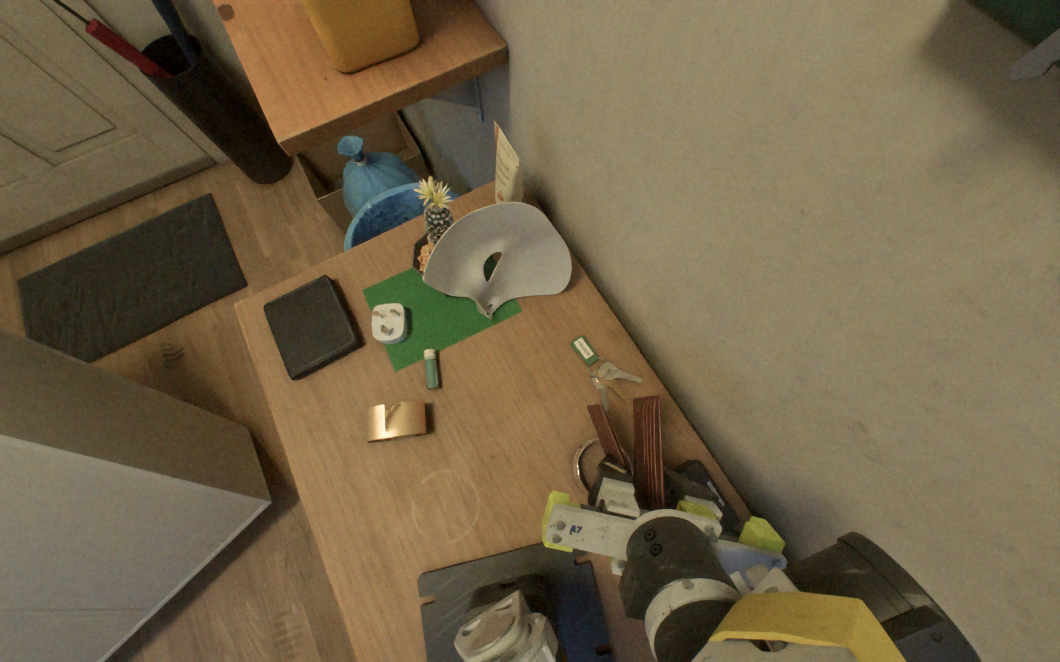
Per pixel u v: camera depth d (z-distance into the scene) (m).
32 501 0.725
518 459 0.437
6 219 1.435
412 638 0.385
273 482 1.242
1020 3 0.105
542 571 0.393
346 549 0.411
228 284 1.458
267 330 0.491
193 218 1.556
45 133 1.291
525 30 0.376
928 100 0.143
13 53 1.110
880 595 0.153
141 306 1.440
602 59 0.295
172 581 0.996
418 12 0.439
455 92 0.572
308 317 0.477
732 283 0.287
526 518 0.417
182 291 1.453
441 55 0.417
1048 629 0.201
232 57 1.368
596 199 0.414
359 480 0.433
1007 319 0.154
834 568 0.168
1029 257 0.140
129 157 1.466
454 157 0.993
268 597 1.142
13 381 0.749
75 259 1.505
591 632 0.376
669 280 0.363
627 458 0.430
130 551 0.889
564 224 0.533
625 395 0.453
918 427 0.211
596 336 0.481
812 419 0.282
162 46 1.230
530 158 0.527
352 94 0.402
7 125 1.233
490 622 0.300
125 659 1.100
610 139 0.337
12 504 0.708
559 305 0.495
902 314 0.189
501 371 0.469
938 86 0.139
